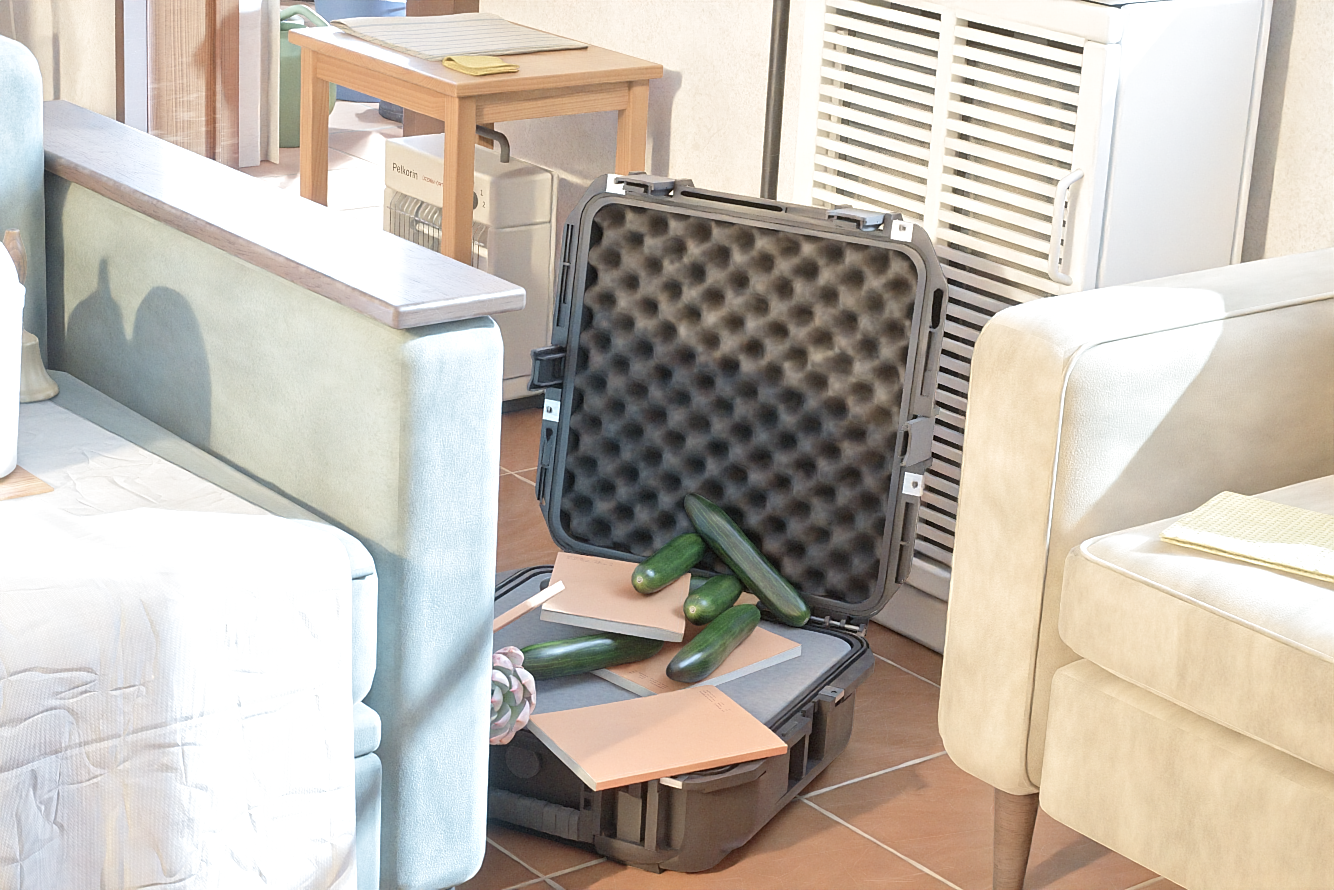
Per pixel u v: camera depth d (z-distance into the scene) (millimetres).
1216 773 2295
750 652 2829
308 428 2373
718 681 2770
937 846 2708
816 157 3199
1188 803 2326
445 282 2298
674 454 3011
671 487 3032
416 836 2400
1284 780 2242
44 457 2400
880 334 2890
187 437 2557
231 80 5283
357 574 2243
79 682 2070
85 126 2808
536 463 3766
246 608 2167
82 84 5391
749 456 2973
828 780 2840
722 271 2956
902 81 3105
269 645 2193
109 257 2627
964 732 2509
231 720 2186
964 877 2647
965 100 3025
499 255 3828
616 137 4026
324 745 2252
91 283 2668
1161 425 2435
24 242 2658
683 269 2979
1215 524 2363
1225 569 2285
